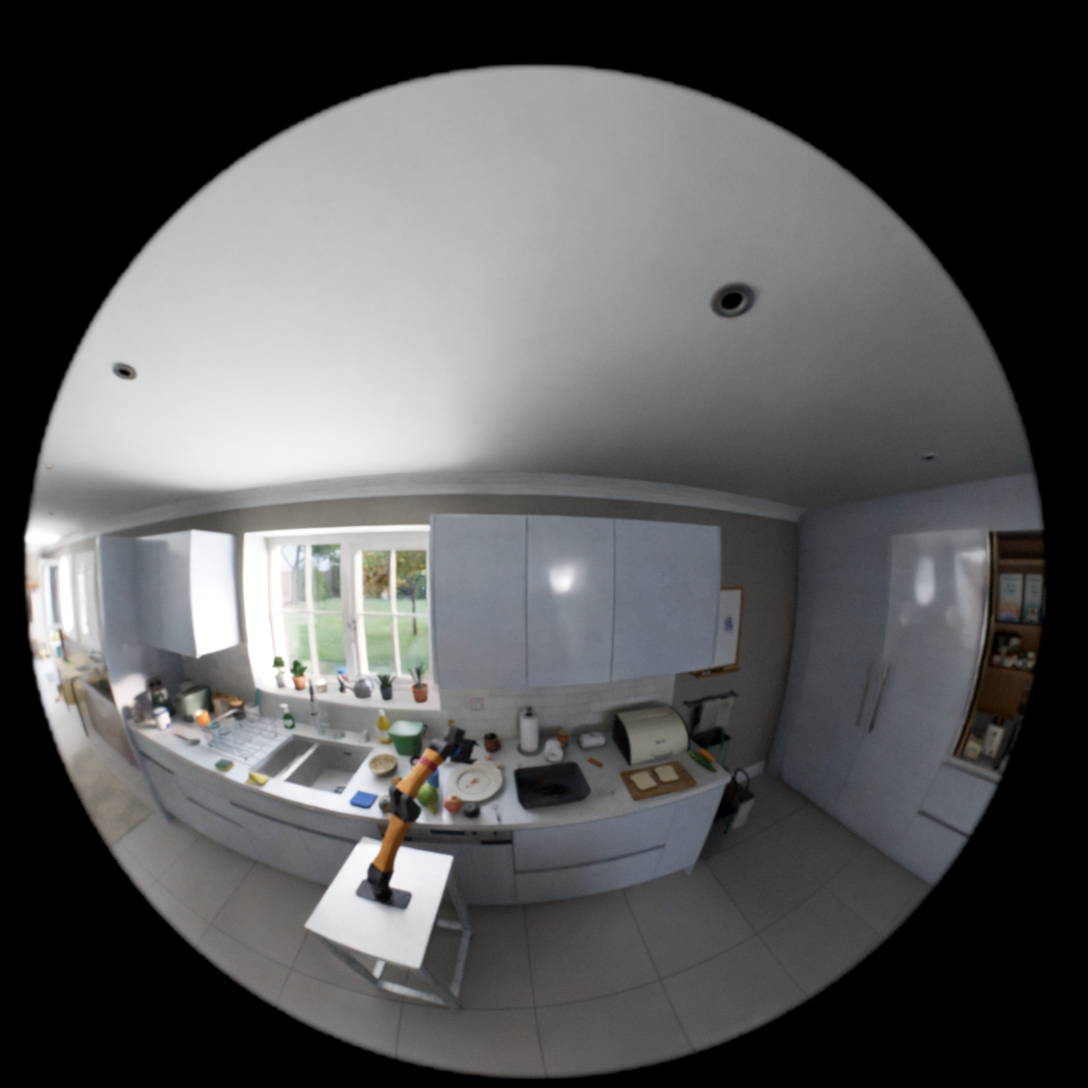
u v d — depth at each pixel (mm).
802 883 626
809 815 1080
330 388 528
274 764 953
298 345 358
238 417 515
